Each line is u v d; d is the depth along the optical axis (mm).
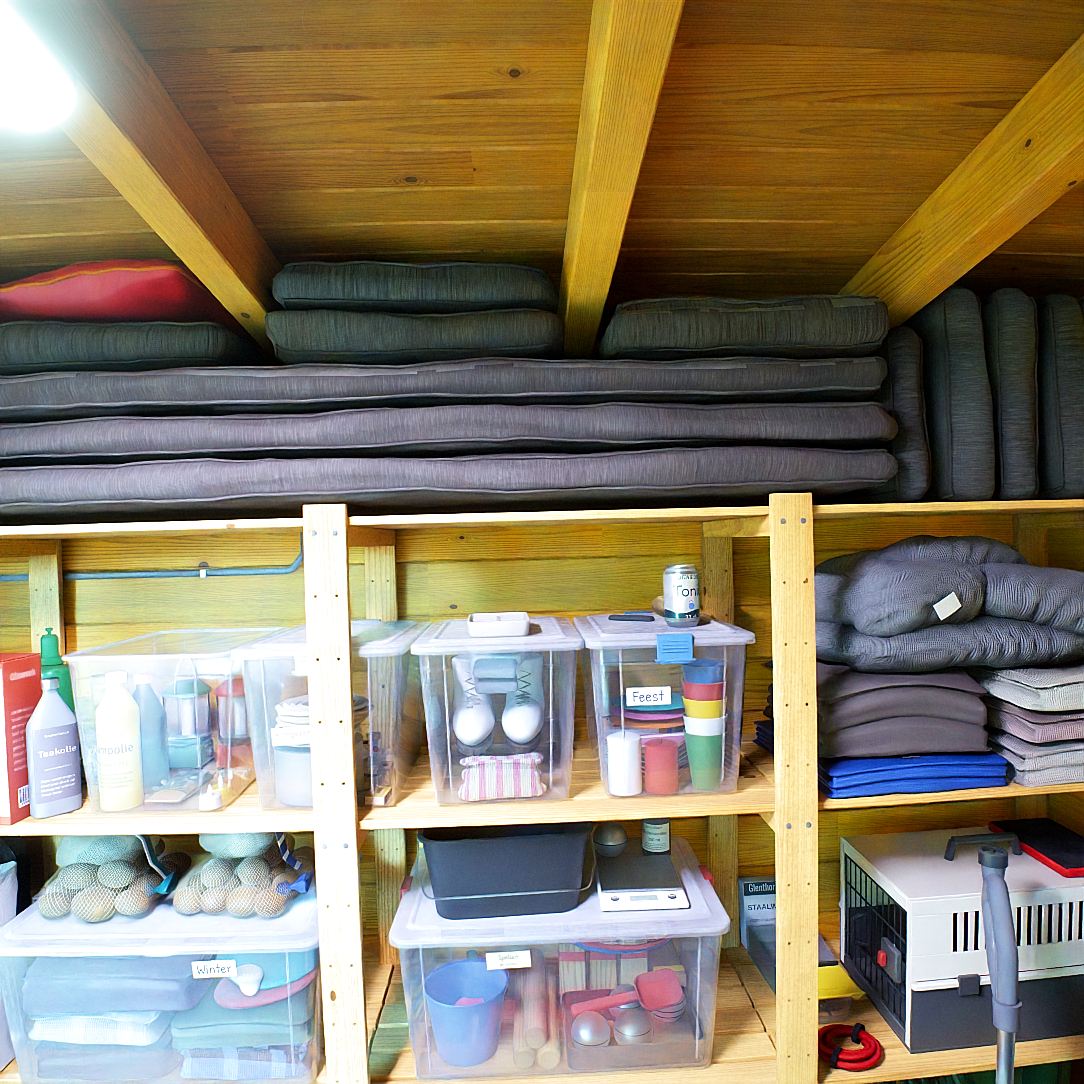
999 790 1279
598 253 1089
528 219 1213
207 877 1348
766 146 1034
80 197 1087
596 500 1302
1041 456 1325
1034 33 818
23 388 1165
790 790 1242
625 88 744
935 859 1488
